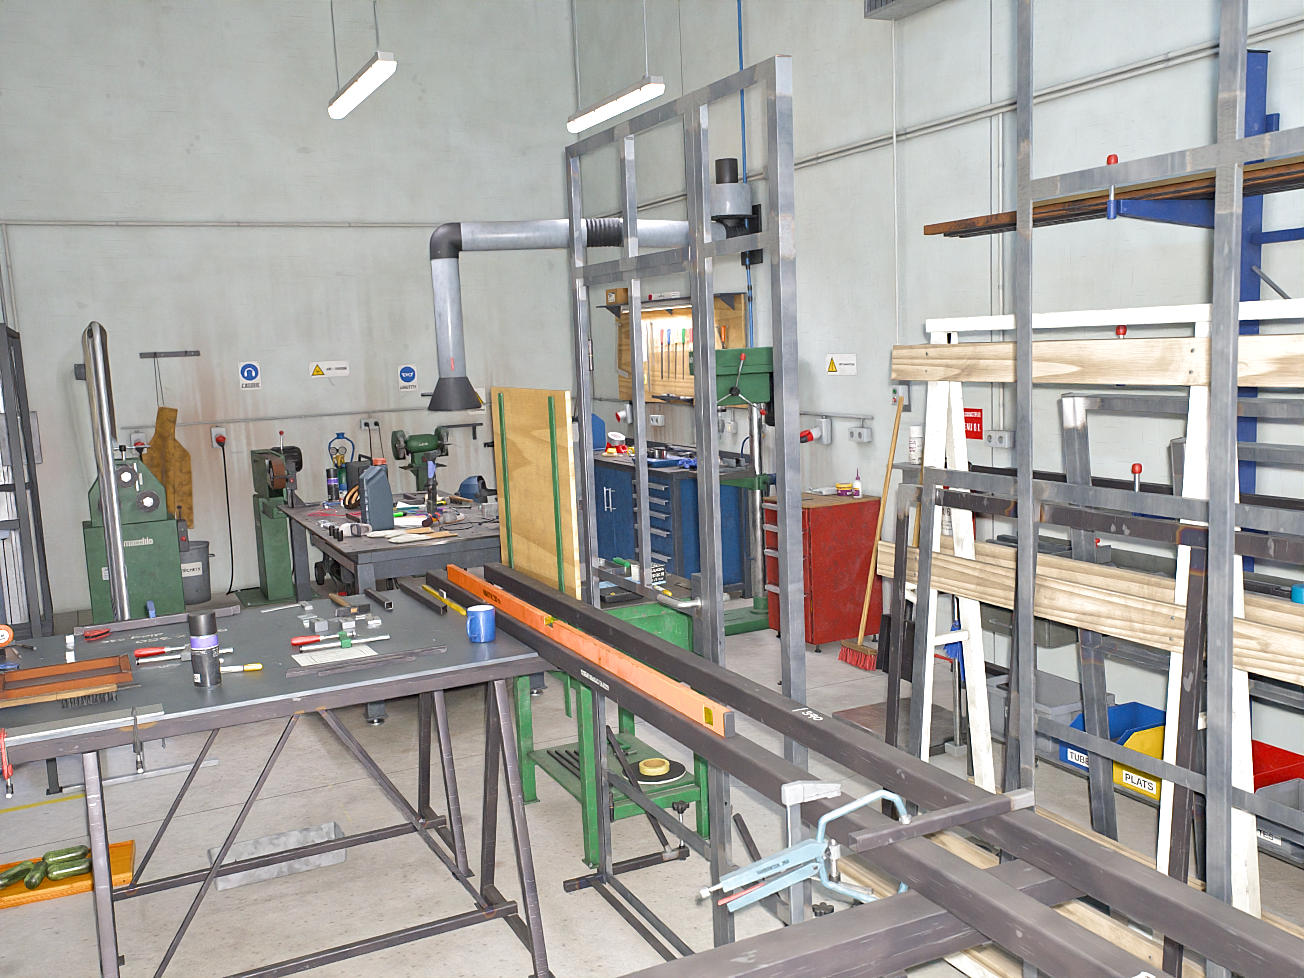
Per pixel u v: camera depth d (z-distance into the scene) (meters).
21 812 4.800
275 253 8.943
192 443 8.820
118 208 8.464
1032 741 2.017
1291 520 2.159
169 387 8.717
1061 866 1.880
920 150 6.046
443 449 9.240
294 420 9.118
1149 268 4.859
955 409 3.210
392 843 4.306
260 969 3.257
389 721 5.703
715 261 8.031
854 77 6.476
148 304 8.605
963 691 5.758
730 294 7.649
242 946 3.623
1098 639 3.022
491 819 3.654
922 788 2.179
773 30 7.138
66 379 8.426
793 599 2.695
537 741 5.316
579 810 4.519
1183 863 2.424
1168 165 1.664
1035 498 2.717
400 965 3.462
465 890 3.909
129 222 8.481
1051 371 2.776
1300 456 2.475
